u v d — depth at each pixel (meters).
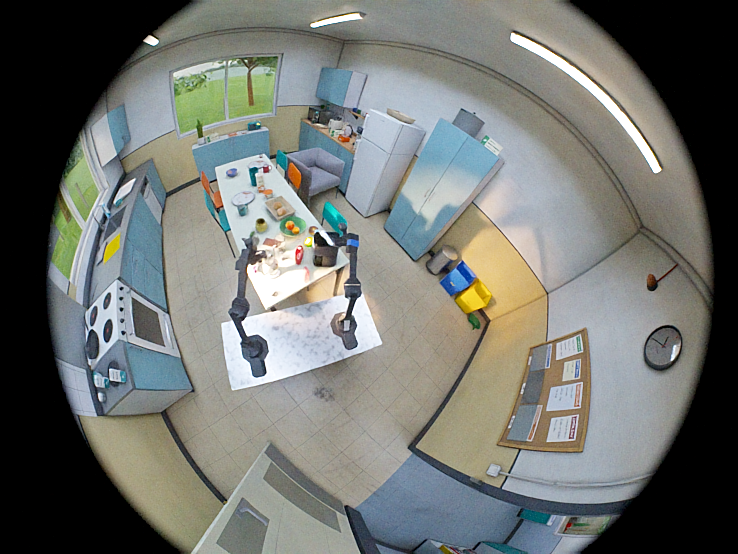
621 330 0.468
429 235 2.268
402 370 1.849
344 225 1.005
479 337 2.486
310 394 1.413
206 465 0.568
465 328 2.472
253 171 1.386
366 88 1.951
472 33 0.382
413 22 0.499
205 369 1.088
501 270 2.151
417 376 1.867
